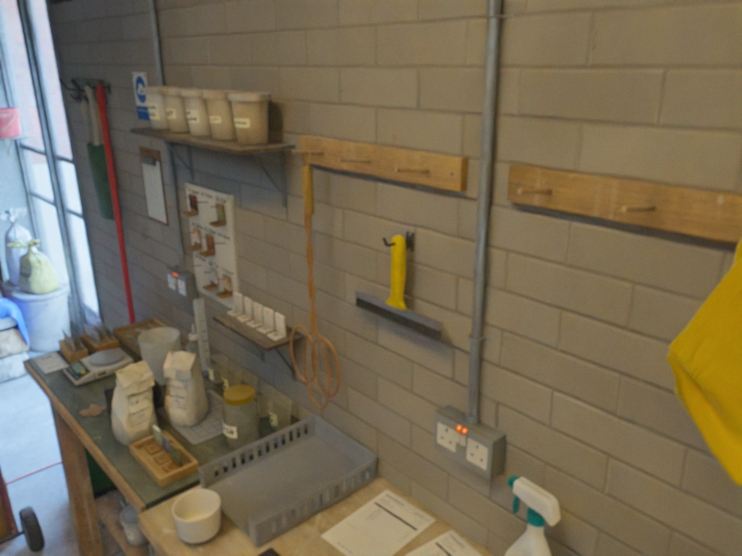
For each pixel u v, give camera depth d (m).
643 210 0.828
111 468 1.562
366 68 1.232
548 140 0.967
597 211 0.911
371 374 1.456
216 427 1.721
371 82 1.231
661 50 0.814
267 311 1.651
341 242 1.425
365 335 1.438
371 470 1.484
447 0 1.049
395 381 1.394
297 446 1.633
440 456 1.337
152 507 1.448
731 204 0.775
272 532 1.338
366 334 1.435
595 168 0.919
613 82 0.870
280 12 1.397
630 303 0.927
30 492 2.779
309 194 1.363
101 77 2.278
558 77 0.930
